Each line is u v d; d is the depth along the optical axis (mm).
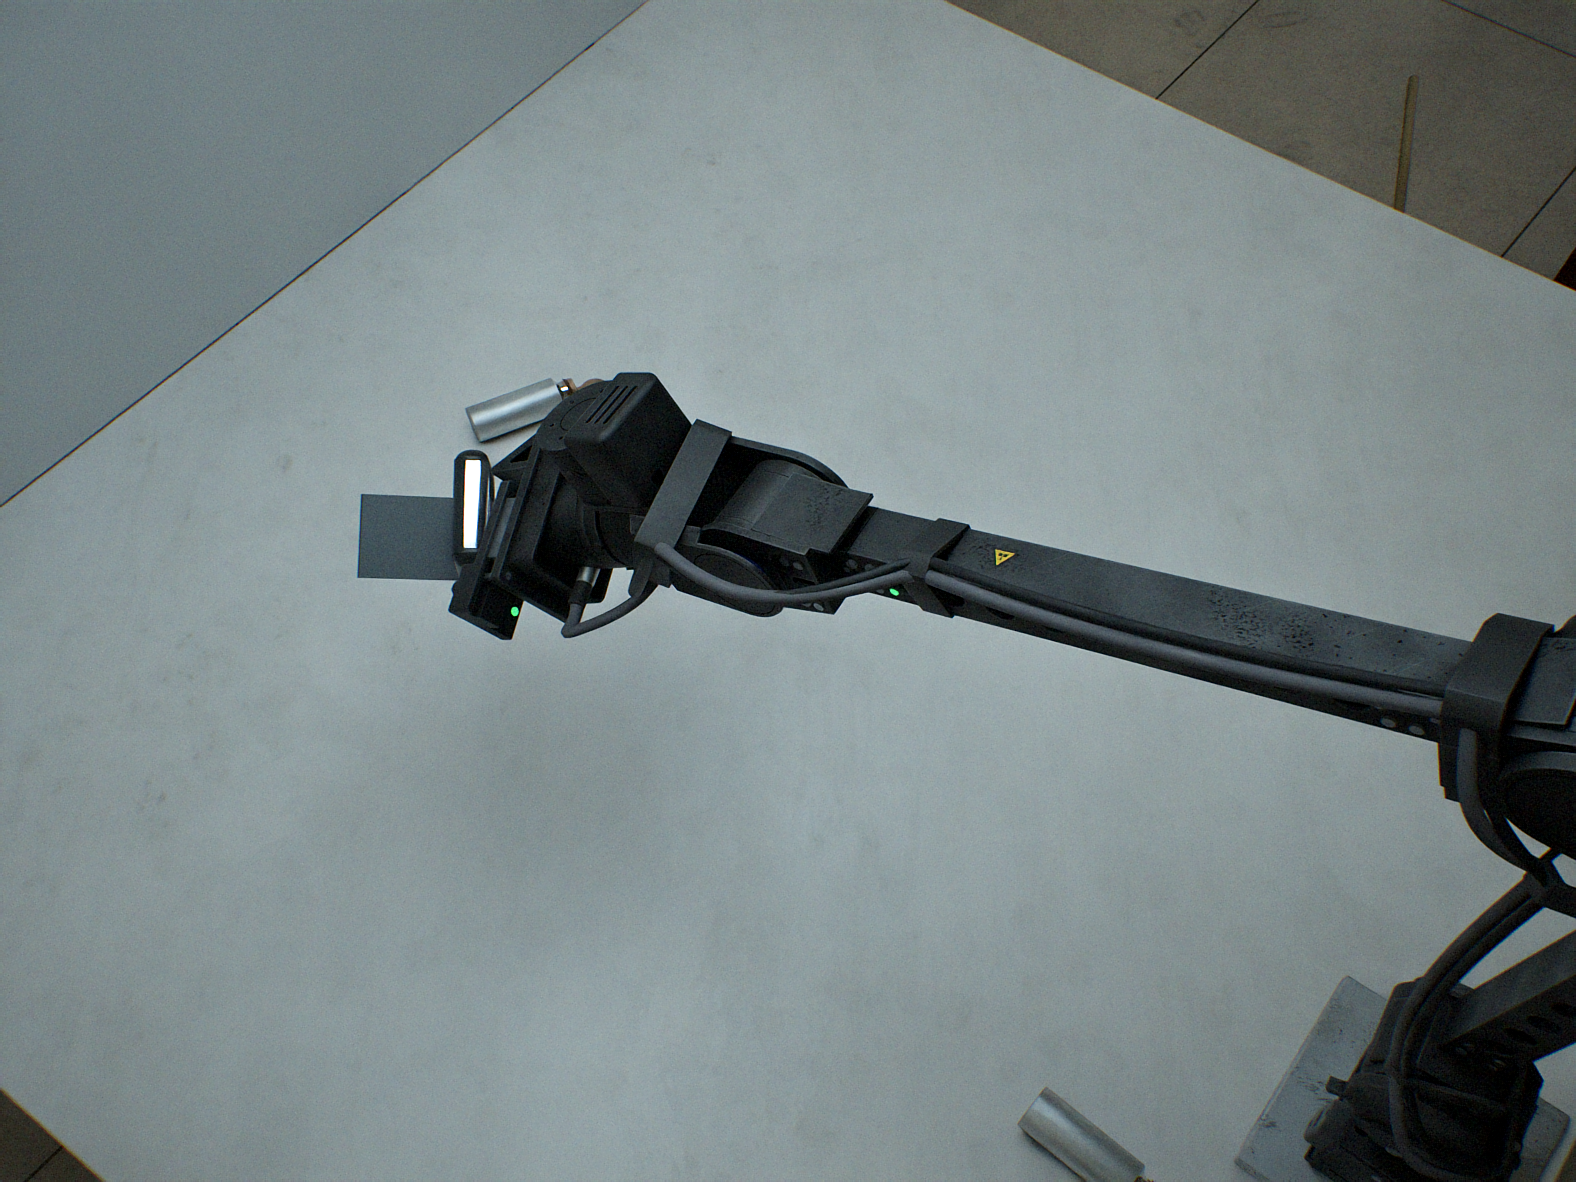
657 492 820
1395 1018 907
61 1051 1073
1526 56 2672
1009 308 1426
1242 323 1418
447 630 1245
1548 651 600
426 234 1467
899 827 1160
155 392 1367
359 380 1376
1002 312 1423
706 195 1497
